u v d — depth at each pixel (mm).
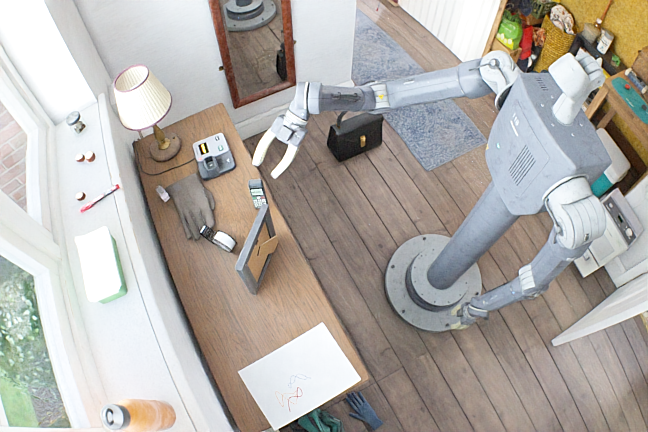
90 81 1125
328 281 2017
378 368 1806
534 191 859
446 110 2536
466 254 1426
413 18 3056
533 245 2078
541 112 768
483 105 2575
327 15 1903
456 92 1052
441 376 1771
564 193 739
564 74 614
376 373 1795
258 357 1089
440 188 2260
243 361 1083
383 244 2106
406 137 2425
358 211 2198
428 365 1801
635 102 1602
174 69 1738
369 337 1879
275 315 1148
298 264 1221
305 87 983
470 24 2473
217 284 1192
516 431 1595
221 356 1089
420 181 2282
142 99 1100
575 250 761
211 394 1006
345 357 1086
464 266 1524
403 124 2474
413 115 2511
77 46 1051
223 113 1508
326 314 1147
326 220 2176
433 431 1641
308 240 2123
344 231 2144
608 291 1911
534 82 814
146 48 1547
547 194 786
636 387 1592
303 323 1136
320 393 1039
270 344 1107
